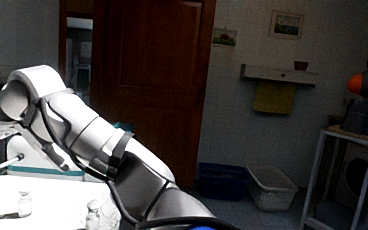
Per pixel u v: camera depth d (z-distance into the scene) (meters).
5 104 0.296
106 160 0.282
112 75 2.351
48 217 0.540
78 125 0.283
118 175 0.309
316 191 2.851
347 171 2.383
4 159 0.962
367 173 1.648
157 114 2.446
